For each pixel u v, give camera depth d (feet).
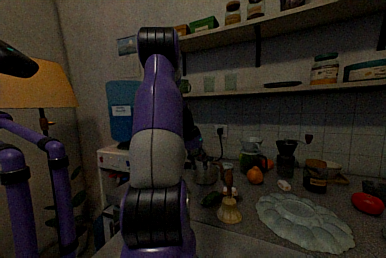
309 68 2.703
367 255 1.336
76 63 5.085
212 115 3.477
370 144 2.526
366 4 2.107
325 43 2.585
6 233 4.303
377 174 2.550
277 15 2.212
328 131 2.697
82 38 4.807
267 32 2.665
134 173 0.603
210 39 2.846
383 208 1.697
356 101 2.513
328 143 2.721
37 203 4.749
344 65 2.534
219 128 3.351
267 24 2.395
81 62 4.987
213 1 3.169
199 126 3.644
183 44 3.041
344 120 2.598
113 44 4.368
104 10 4.313
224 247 1.246
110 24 4.305
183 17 3.461
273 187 2.288
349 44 2.483
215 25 2.813
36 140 0.860
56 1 4.987
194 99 3.633
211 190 2.248
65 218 0.854
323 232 1.424
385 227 1.614
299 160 2.926
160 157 0.588
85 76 5.014
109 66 4.549
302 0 2.321
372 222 1.667
